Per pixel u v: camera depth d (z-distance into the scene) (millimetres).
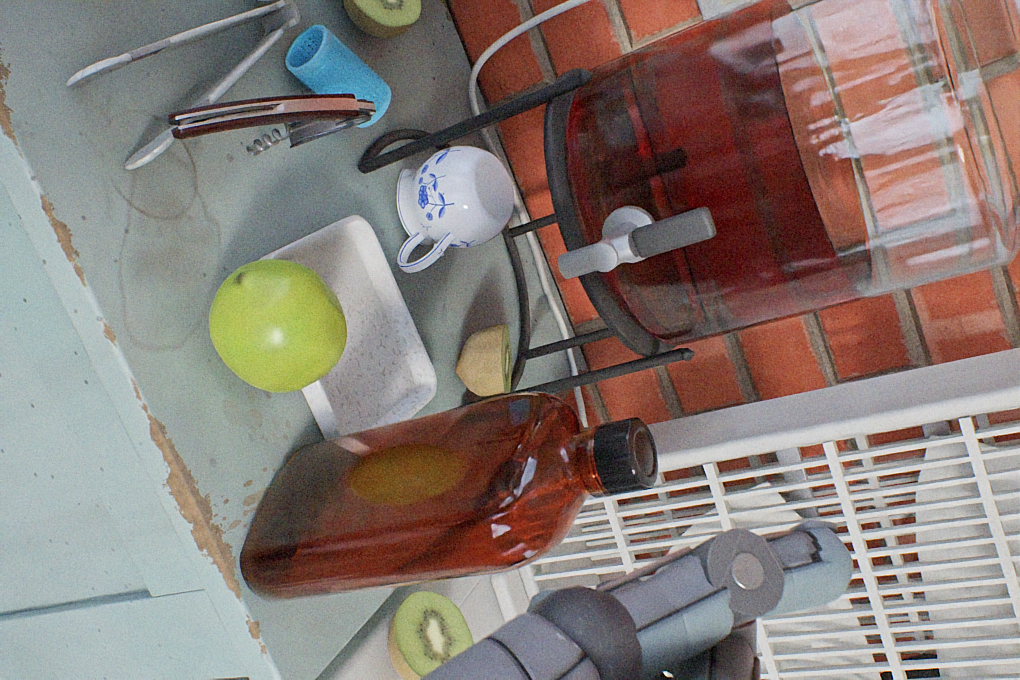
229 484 492
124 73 498
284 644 498
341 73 605
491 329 683
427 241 676
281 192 579
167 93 520
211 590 486
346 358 588
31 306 486
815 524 233
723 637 212
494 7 805
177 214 505
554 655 186
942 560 577
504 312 774
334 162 631
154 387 467
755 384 826
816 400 649
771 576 216
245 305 470
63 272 450
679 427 701
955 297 735
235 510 491
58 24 470
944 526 567
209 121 472
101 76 484
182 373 483
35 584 585
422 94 746
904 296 753
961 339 744
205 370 496
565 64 797
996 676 576
